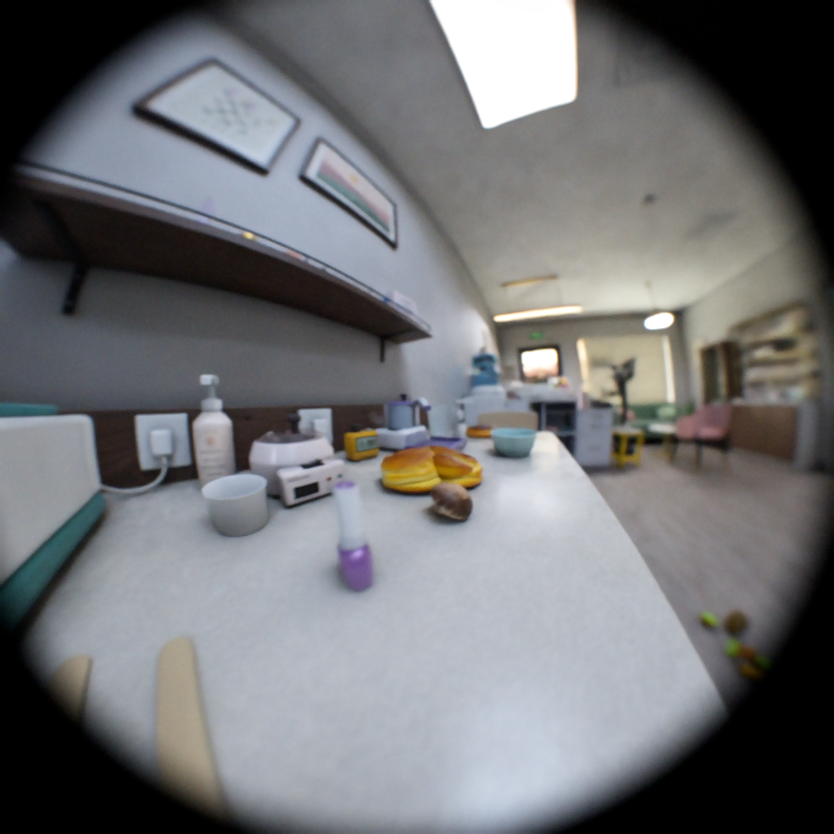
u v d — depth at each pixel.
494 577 0.093
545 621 0.051
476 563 0.110
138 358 0.172
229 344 0.324
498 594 0.078
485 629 0.057
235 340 0.335
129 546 0.055
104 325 0.111
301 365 0.479
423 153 0.730
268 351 0.402
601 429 1.590
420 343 1.008
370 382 0.697
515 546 0.119
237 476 0.173
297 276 0.318
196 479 0.215
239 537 0.122
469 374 1.781
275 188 0.325
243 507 0.129
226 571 0.081
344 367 0.600
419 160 0.790
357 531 0.100
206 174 0.169
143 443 0.147
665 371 1.928
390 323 0.609
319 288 0.375
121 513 0.080
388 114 0.451
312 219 0.453
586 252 1.348
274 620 0.058
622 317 2.419
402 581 0.100
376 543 0.143
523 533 0.132
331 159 0.443
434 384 1.129
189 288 0.233
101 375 0.117
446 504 0.165
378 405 0.610
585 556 0.083
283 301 0.401
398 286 0.856
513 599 0.072
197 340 0.266
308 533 0.149
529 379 2.475
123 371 0.150
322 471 0.225
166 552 0.071
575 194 0.751
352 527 0.099
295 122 0.267
